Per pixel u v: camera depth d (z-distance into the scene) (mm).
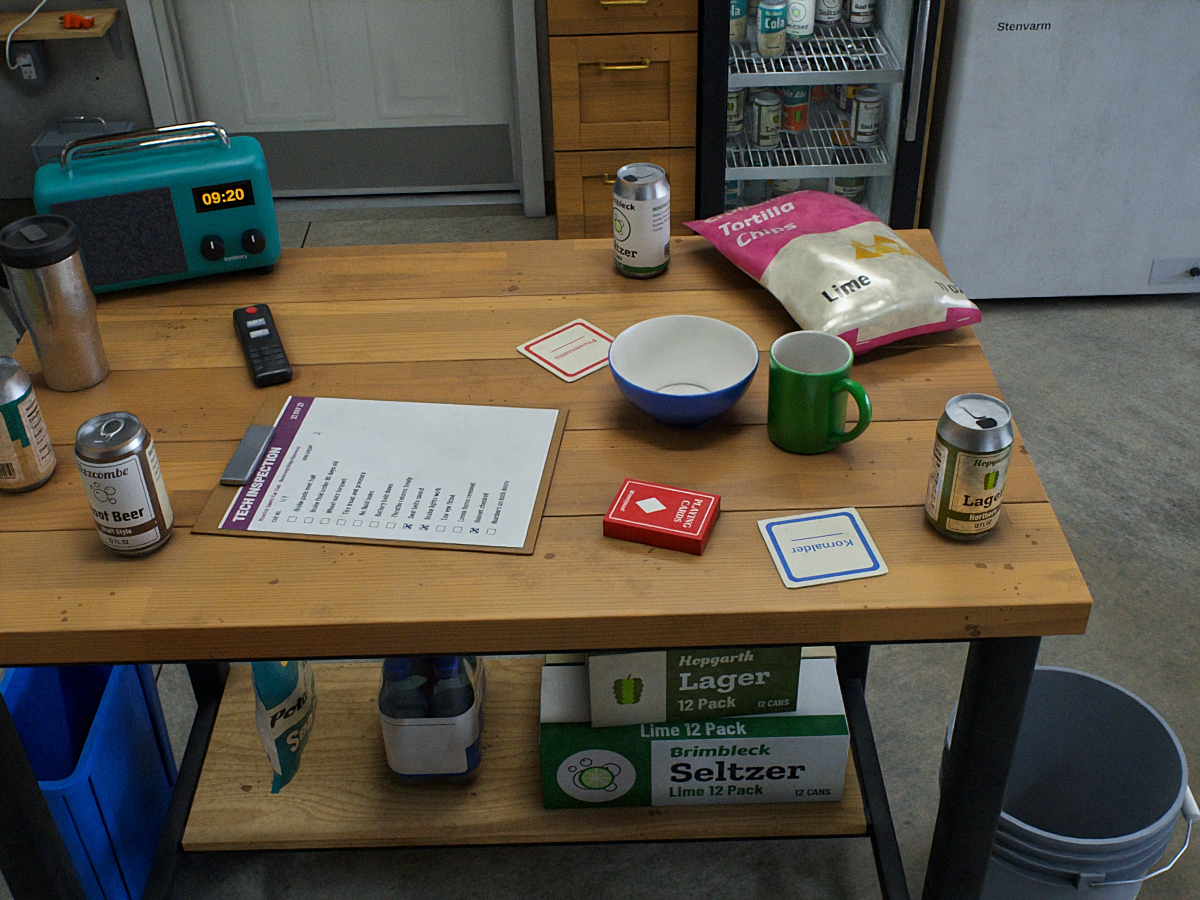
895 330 1448
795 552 1217
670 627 1171
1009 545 1220
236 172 1562
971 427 1156
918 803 2170
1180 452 2885
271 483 1316
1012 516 1252
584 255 1672
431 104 3794
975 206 3184
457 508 1277
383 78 3748
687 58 2967
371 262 1674
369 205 3922
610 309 1568
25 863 1393
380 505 1284
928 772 2220
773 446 1348
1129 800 1902
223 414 1420
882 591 1176
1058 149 3101
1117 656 2415
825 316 1431
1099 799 1959
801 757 1810
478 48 3702
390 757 1877
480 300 1592
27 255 1356
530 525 1256
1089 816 1986
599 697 1776
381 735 1983
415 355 1501
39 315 1397
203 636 1172
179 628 1167
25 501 1311
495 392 1438
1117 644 2439
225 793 1904
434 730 1832
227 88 3760
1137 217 3205
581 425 1386
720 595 1178
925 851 2097
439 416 1398
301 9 3632
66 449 1378
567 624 1168
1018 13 2915
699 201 3179
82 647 1178
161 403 1439
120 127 3601
